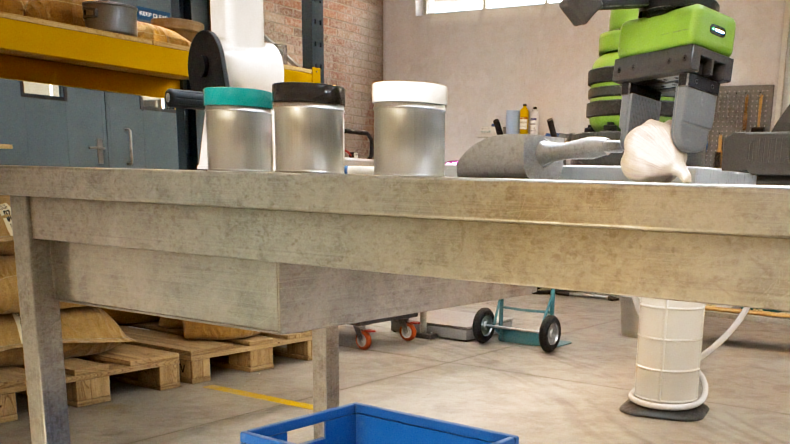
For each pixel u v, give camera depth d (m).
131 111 6.780
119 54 3.401
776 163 0.740
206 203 1.023
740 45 7.048
